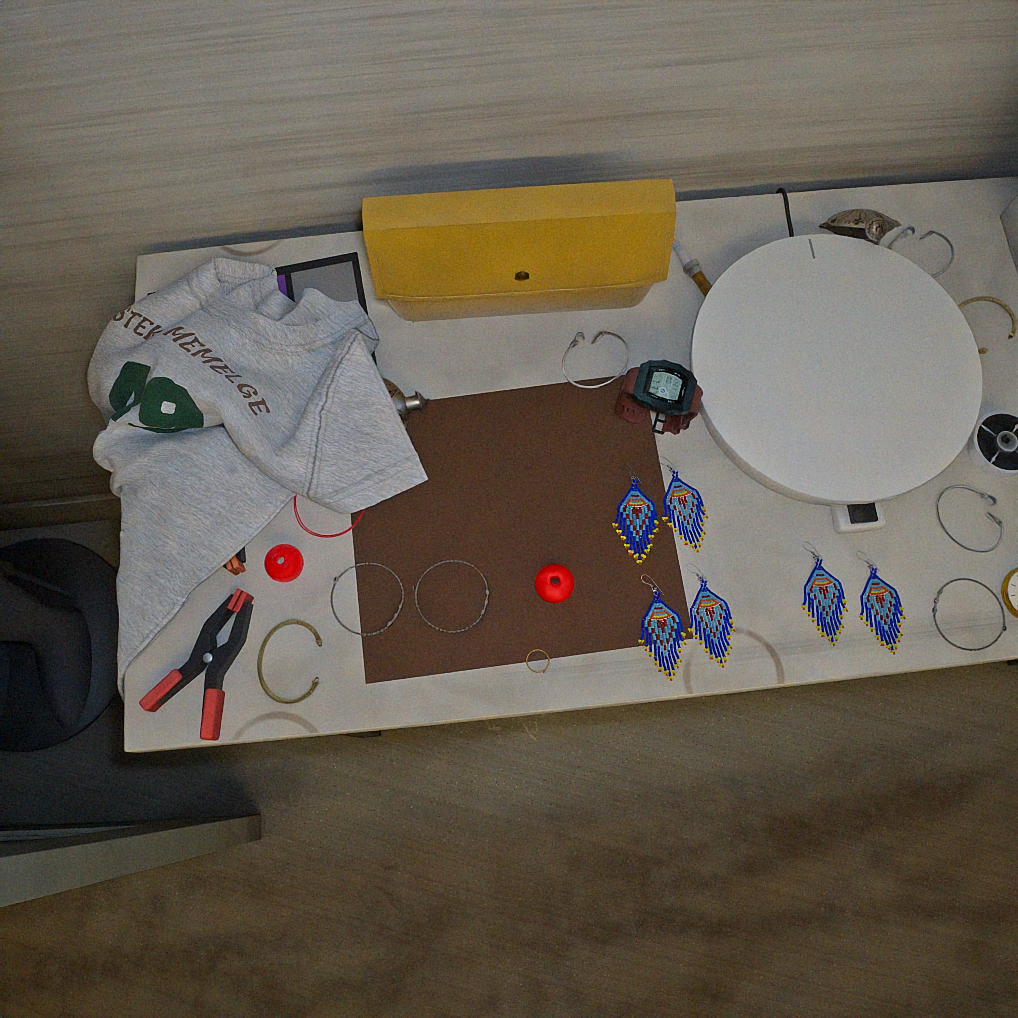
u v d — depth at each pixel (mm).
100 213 811
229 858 1473
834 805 1487
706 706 1537
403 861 1470
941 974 1407
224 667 697
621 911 1444
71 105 678
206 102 694
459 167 807
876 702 1535
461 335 793
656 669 707
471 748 1521
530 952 1427
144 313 774
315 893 1456
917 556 731
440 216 671
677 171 844
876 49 709
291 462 716
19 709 1535
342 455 733
